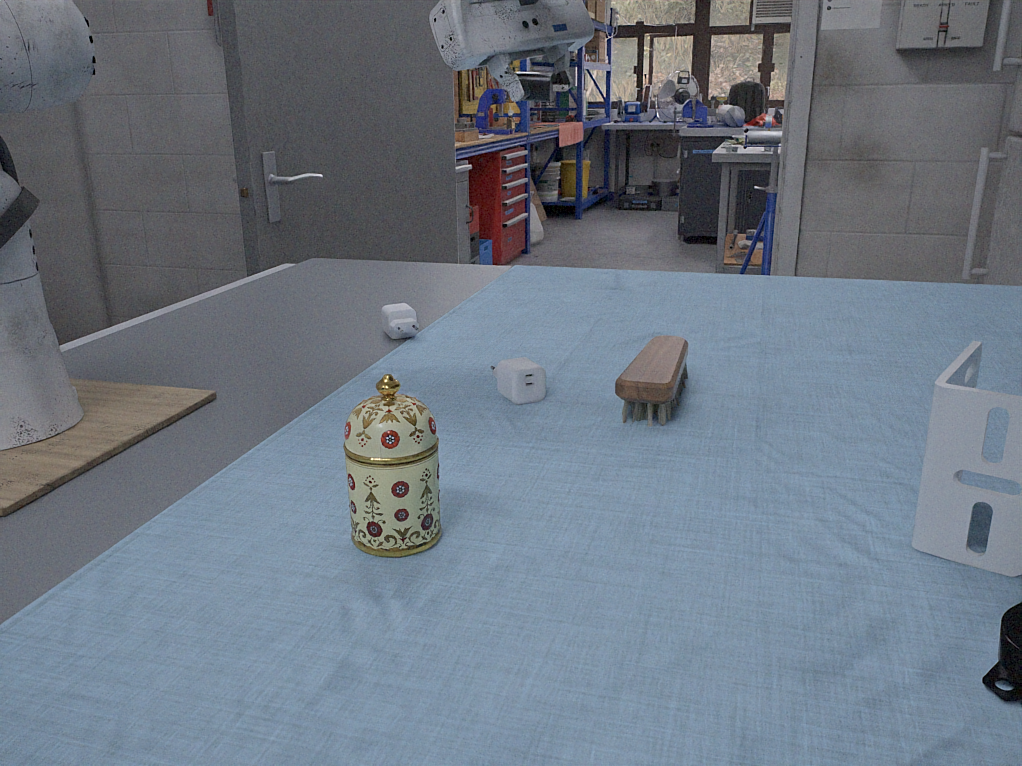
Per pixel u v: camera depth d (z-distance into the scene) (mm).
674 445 781
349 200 2243
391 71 2371
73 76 749
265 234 1940
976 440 557
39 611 542
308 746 428
